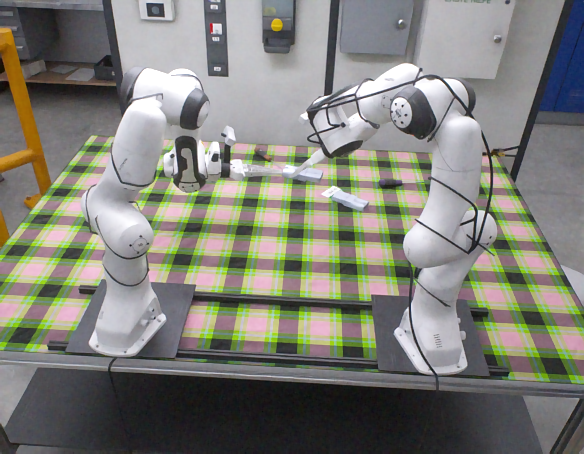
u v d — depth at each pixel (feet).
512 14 7.845
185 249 5.986
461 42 7.625
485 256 6.084
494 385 4.770
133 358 4.718
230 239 6.166
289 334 5.015
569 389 4.759
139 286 4.642
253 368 4.722
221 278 5.615
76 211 6.505
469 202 4.008
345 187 7.189
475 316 5.298
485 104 8.679
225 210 6.641
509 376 4.710
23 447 6.755
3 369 7.715
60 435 6.051
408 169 7.652
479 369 4.650
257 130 9.078
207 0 7.851
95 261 5.762
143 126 3.963
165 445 5.999
